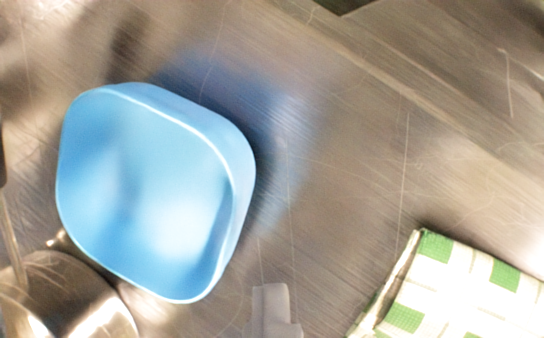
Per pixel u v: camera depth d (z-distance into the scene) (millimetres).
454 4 491
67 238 381
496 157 258
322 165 292
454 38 388
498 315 257
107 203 333
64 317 337
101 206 331
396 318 264
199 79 299
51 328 326
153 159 322
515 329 256
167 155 318
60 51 327
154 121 312
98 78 323
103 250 316
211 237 324
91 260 380
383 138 275
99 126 309
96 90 268
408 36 335
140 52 306
